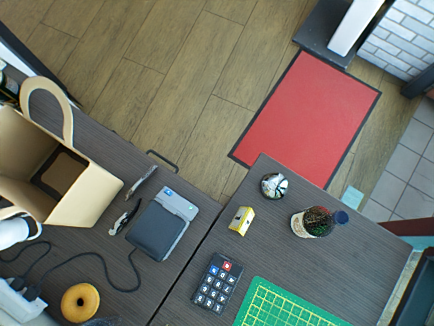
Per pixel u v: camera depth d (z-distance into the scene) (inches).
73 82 78.11
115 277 33.35
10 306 28.90
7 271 33.49
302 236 32.80
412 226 37.14
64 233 34.49
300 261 33.79
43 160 36.36
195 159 73.18
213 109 76.35
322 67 79.02
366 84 78.01
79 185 26.51
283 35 81.62
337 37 74.19
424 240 34.91
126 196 34.98
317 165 72.63
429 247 31.99
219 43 80.98
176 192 35.65
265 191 34.38
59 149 36.90
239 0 84.32
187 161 73.05
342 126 75.05
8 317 28.40
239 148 73.63
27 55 53.55
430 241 34.15
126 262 33.74
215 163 72.95
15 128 29.84
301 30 80.64
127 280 33.28
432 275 31.60
